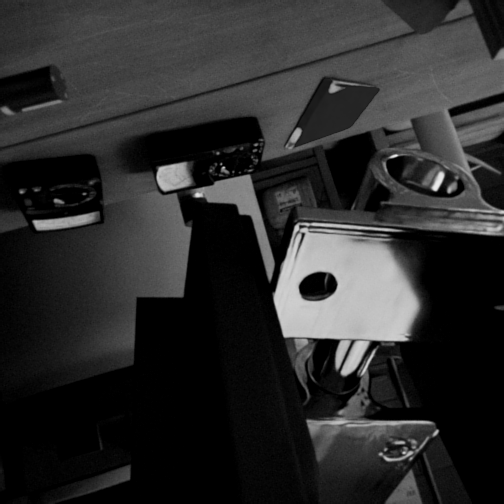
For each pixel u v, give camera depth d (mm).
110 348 1233
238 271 52
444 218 51
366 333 60
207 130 552
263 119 577
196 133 550
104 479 1316
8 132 474
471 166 2982
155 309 57
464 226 51
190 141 547
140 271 1269
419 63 552
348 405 75
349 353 69
